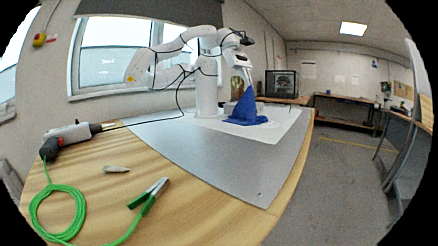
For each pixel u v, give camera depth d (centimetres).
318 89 275.4
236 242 7.3
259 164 21.4
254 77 174.8
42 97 28.2
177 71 50.6
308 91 296.1
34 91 22.9
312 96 291.9
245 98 48.1
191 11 78.1
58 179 10.8
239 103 49.8
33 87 21.7
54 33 19.8
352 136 176.7
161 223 9.5
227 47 45.5
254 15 153.8
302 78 297.2
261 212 11.0
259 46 175.3
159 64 92.5
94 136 33.5
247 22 141.8
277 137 33.0
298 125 42.8
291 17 153.3
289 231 47.6
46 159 12.3
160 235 7.8
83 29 39.4
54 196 6.7
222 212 11.6
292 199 78.0
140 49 39.4
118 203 11.2
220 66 121.1
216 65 51.3
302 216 57.5
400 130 37.9
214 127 43.4
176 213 11.3
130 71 41.8
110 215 8.8
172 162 23.1
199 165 22.0
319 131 225.2
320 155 137.0
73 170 14.9
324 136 197.0
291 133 35.4
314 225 45.0
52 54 25.6
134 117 61.4
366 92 178.1
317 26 156.0
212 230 9.0
